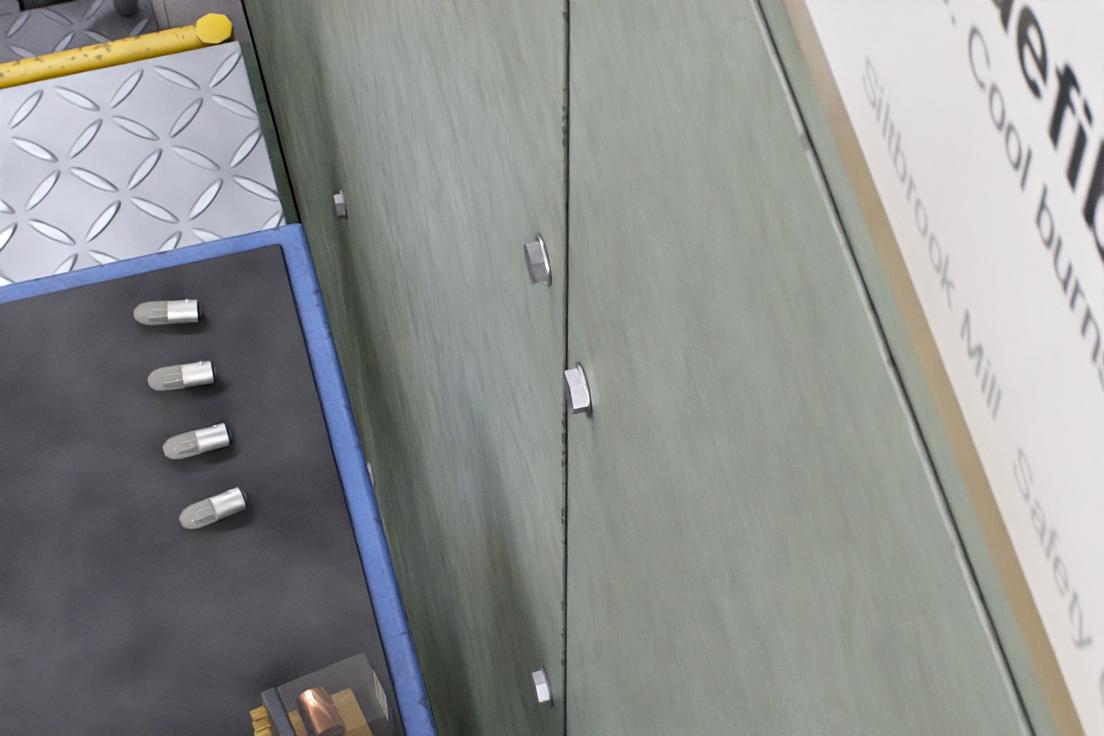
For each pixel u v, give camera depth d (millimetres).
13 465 1197
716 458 769
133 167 1754
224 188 1746
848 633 657
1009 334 467
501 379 1197
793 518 689
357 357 1971
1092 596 454
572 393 965
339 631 1158
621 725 1066
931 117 484
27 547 1178
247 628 1159
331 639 1156
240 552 1176
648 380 847
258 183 1748
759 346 685
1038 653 492
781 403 674
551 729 1296
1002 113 446
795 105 605
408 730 1139
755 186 652
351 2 1476
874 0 503
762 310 673
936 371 517
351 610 1162
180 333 1230
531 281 1001
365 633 1157
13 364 1222
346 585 1168
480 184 1127
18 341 1228
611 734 1099
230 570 1172
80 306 1237
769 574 732
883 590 615
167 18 2405
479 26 1034
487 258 1156
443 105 1189
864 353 587
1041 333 451
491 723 1579
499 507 1309
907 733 622
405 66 1296
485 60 1038
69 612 1162
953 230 486
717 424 757
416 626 1973
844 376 608
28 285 1246
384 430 1876
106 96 1781
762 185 645
